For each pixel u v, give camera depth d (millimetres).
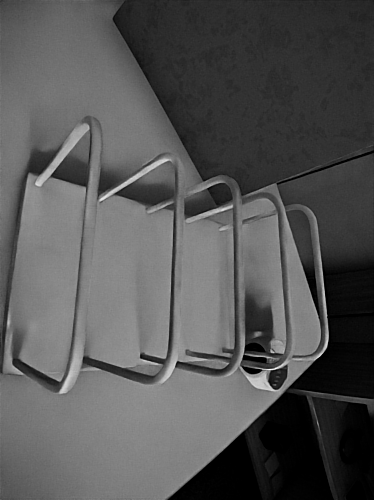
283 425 1288
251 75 331
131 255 328
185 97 394
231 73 343
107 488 282
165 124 422
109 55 386
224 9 312
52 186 292
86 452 278
